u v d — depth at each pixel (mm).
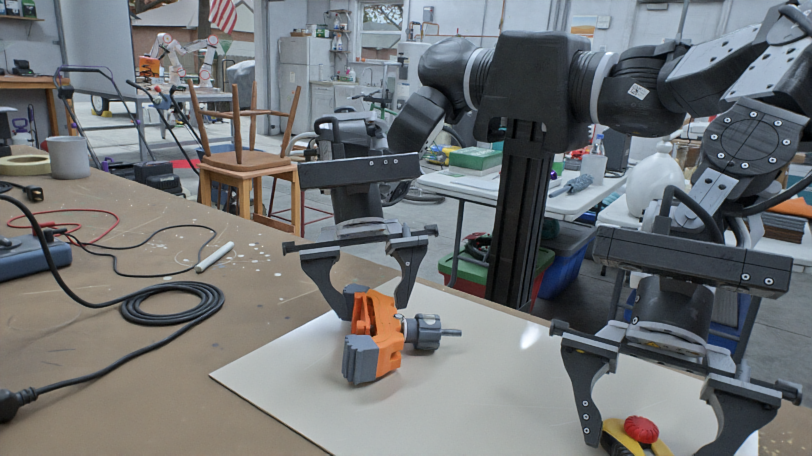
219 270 681
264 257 735
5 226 792
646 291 405
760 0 4772
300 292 632
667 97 593
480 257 2298
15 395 386
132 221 853
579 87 668
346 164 493
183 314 550
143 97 5095
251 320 557
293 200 2907
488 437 398
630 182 1655
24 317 533
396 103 6794
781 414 454
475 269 2260
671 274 367
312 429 395
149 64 5833
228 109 10607
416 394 445
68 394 420
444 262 2294
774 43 447
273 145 7056
